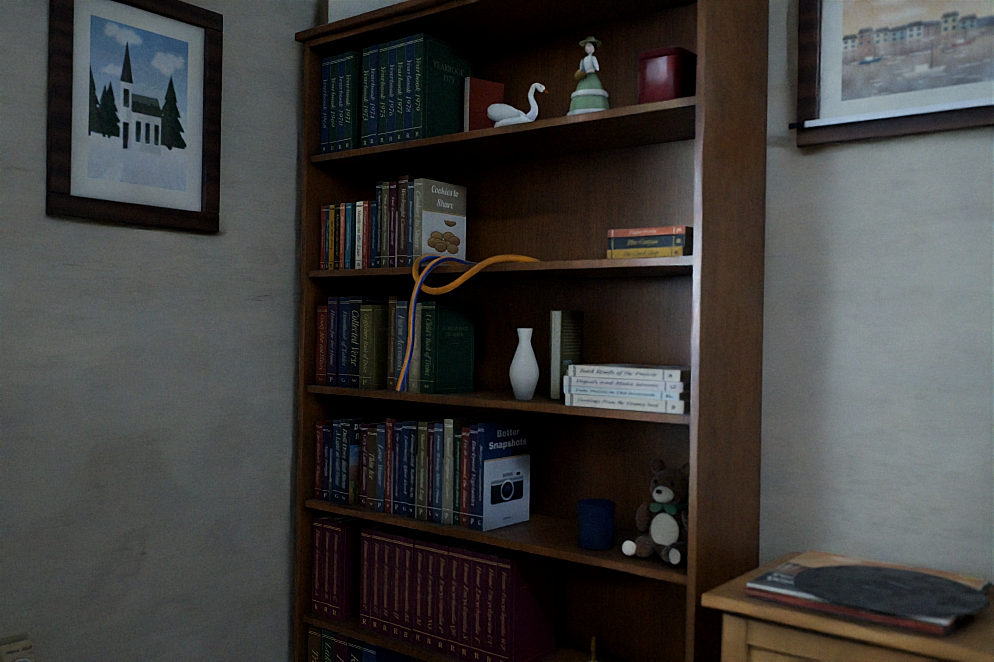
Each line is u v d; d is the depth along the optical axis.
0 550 1.925
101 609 2.100
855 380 1.864
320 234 2.486
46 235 1.990
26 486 1.965
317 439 2.470
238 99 2.368
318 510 2.494
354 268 2.411
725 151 1.810
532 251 2.345
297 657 2.448
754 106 1.915
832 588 1.544
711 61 1.756
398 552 2.275
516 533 2.098
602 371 1.910
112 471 2.115
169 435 2.228
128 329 2.141
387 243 2.312
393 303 2.302
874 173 1.845
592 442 2.226
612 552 1.934
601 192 2.218
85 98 2.032
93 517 2.082
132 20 2.115
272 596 2.474
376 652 2.311
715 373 1.789
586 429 2.237
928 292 1.780
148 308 2.180
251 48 2.397
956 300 1.749
